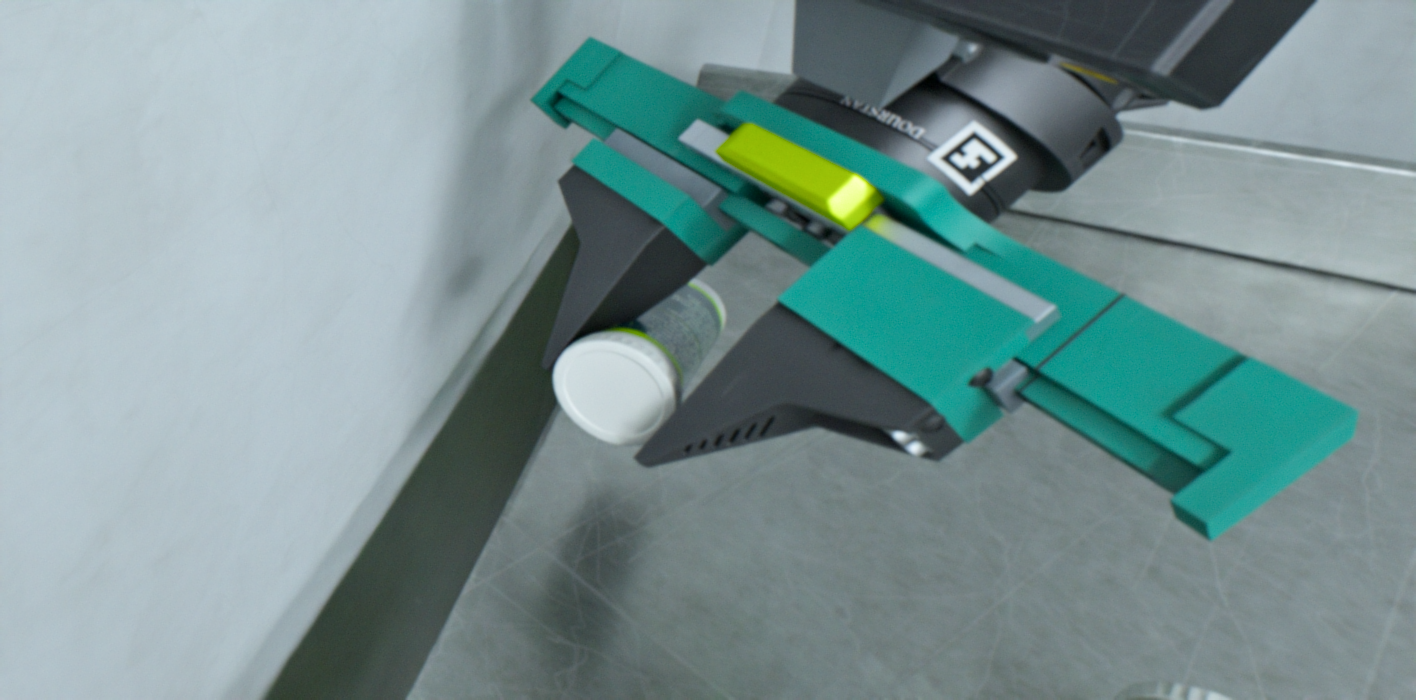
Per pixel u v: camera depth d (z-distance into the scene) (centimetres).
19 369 14.1
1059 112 17.1
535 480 29.3
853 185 18.7
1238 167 35.1
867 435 19.4
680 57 54.6
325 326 24.6
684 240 23.6
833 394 18.3
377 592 37.6
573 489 28.7
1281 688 19.8
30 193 13.3
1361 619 20.9
